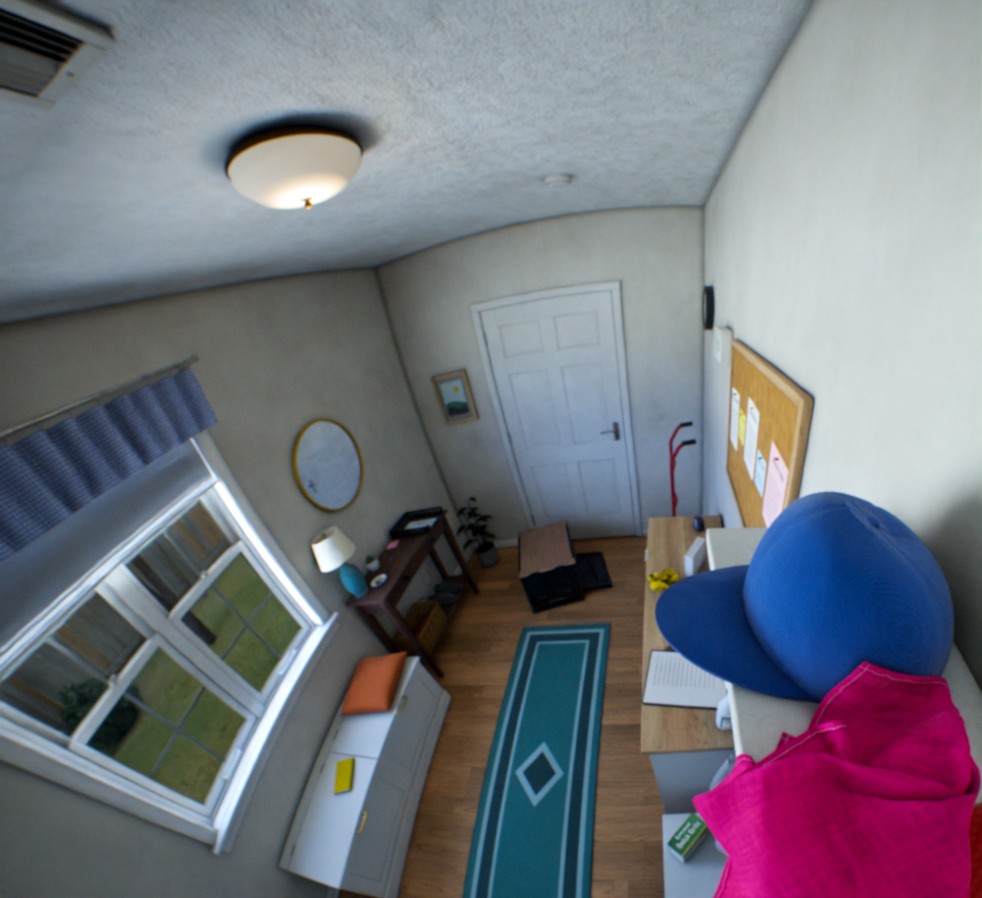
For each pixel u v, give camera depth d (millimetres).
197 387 660
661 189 1278
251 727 1083
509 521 3195
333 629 1636
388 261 1526
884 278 318
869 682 228
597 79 391
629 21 237
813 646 236
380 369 1855
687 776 1316
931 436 309
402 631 1950
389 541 2165
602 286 1929
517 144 628
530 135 592
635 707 2212
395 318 1820
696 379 2452
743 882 203
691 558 1529
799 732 251
